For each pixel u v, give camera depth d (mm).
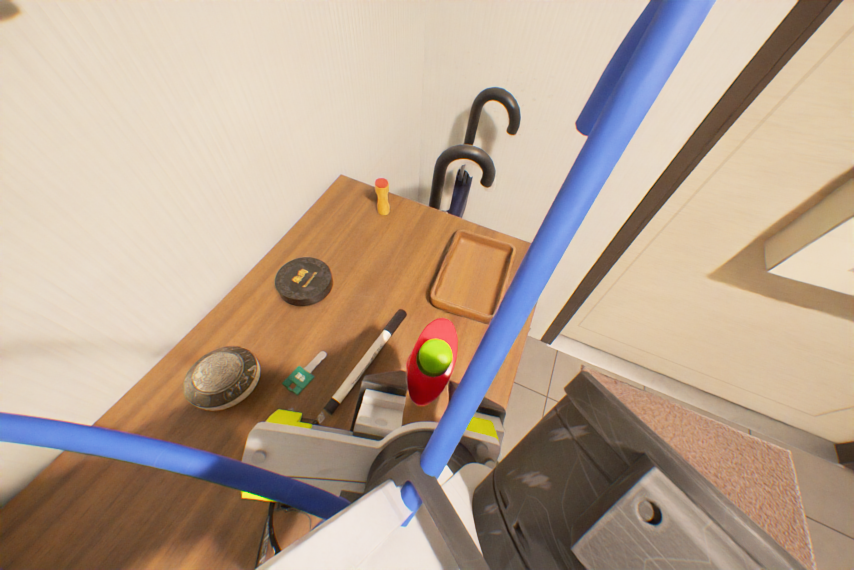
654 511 66
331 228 543
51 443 87
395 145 808
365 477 177
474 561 61
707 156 788
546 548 79
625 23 636
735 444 1269
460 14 712
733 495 1186
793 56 650
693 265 988
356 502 64
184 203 385
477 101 742
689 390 1361
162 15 318
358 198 583
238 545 336
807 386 1167
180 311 431
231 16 369
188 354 423
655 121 720
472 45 739
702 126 698
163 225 374
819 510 1205
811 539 1162
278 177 494
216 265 452
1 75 256
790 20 579
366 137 675
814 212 785
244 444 377
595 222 928
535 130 811
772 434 1308
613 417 82
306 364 425
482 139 874
